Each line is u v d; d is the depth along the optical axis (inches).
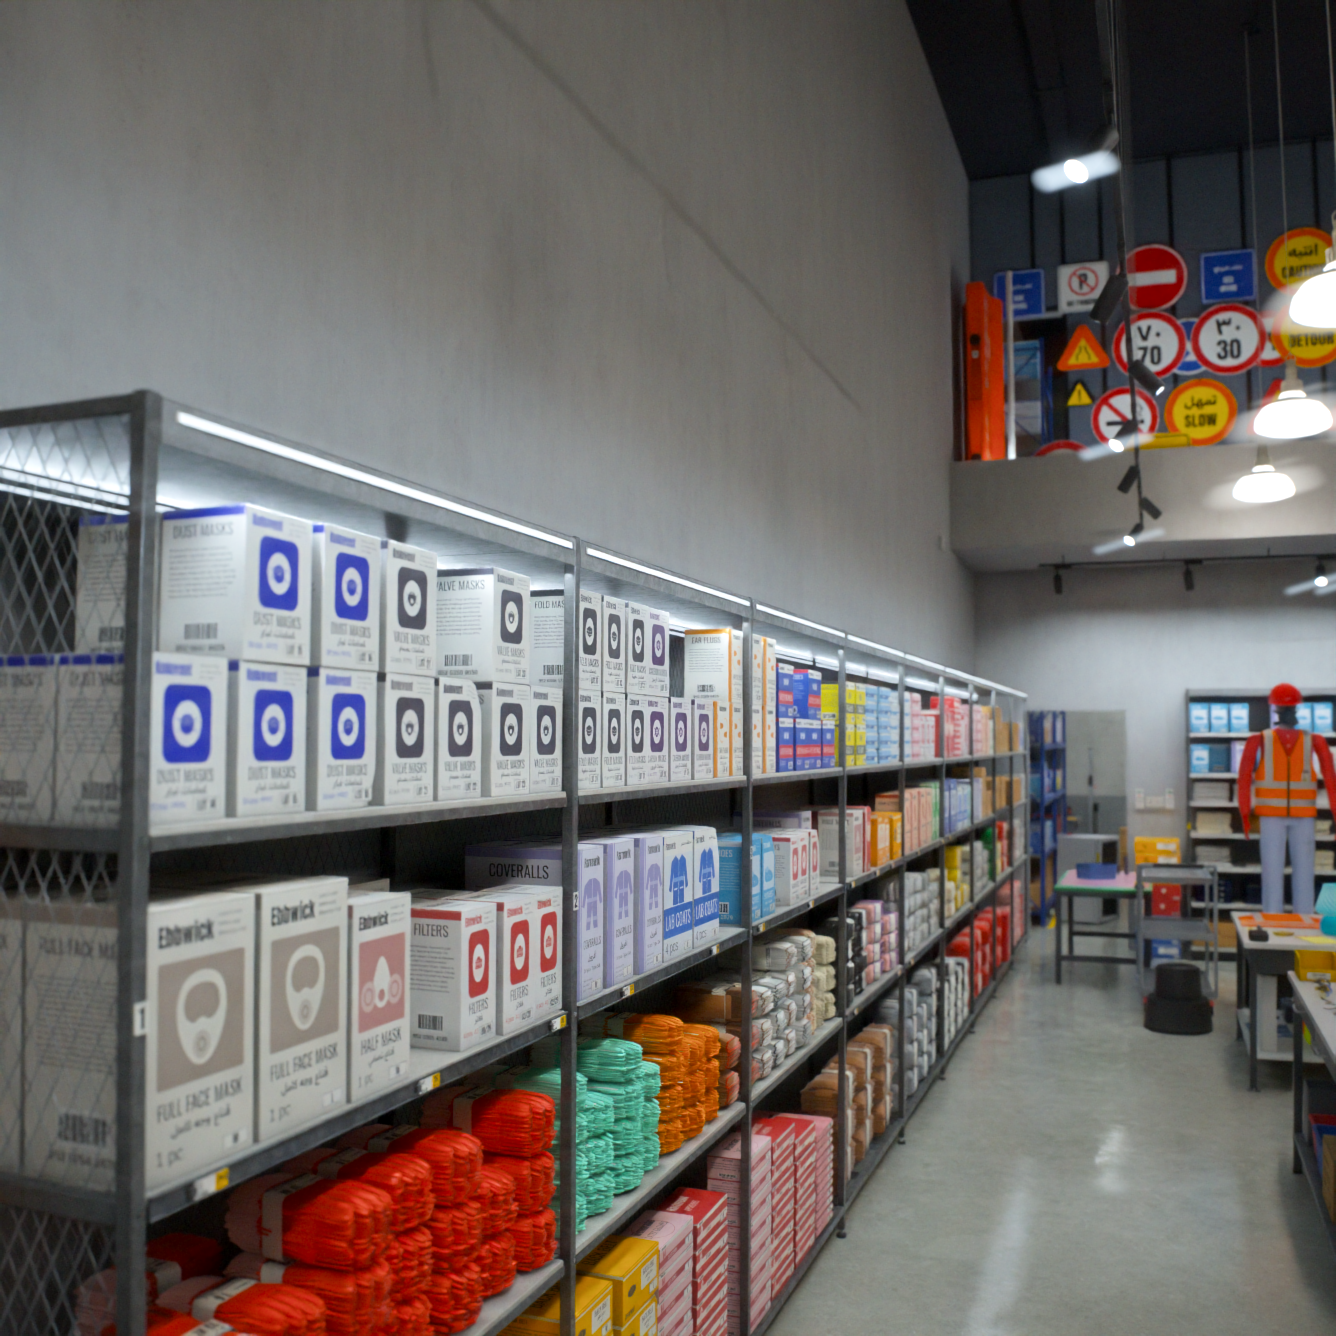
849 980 193.95
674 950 124.78
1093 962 379.62
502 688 92.33
